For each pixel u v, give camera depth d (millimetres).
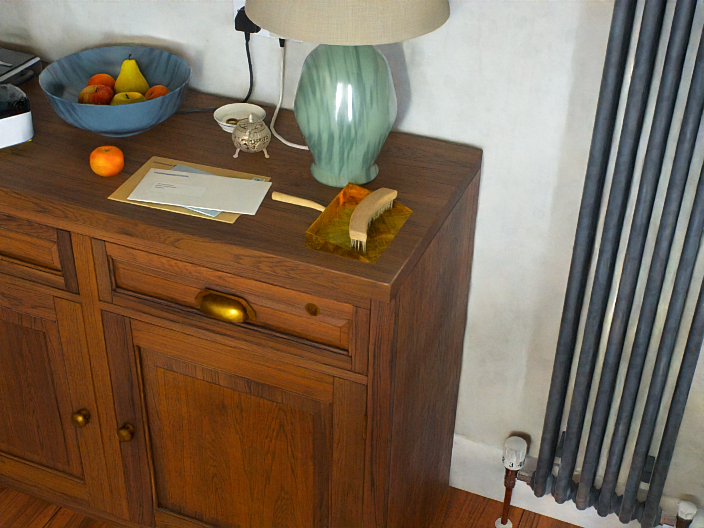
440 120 1909
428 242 1656
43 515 2265
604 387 1907
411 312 1657
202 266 1673
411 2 1501
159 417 1921
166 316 1766
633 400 1906
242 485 1926
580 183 1862
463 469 2322
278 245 1588
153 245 1689
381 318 1577
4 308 1942
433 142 1897
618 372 2043
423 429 1956
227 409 1831
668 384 2011
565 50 1745
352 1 1469
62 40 2164
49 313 1885
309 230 1580
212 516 2016
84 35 2134
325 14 1478
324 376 1691
